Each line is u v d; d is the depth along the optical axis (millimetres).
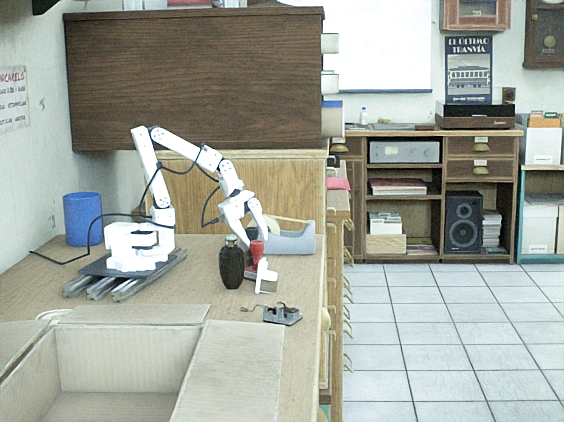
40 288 1301
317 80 1724
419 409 2760
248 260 1401
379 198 4522
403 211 5008
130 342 874
